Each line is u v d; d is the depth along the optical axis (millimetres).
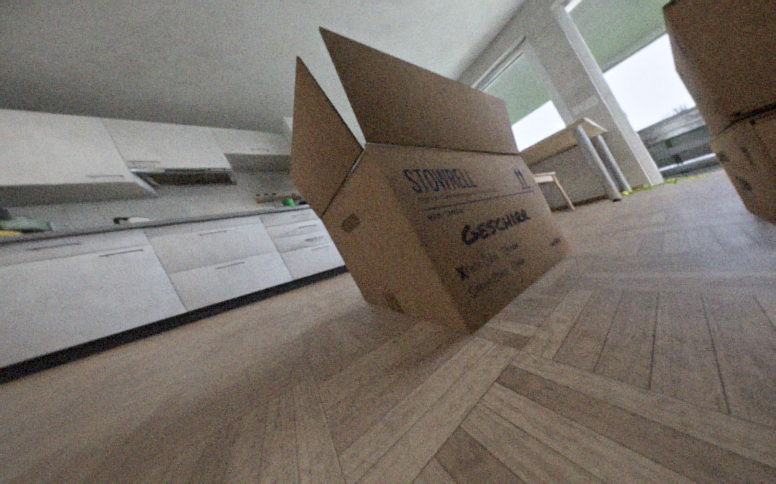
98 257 1019
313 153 302
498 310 240
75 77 1259
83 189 1283
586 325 173
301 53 1489
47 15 991
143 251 1105
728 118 206
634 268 255
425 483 94
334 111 211
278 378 231
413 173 235
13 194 1163
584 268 302
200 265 1207
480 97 347
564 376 130
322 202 392
